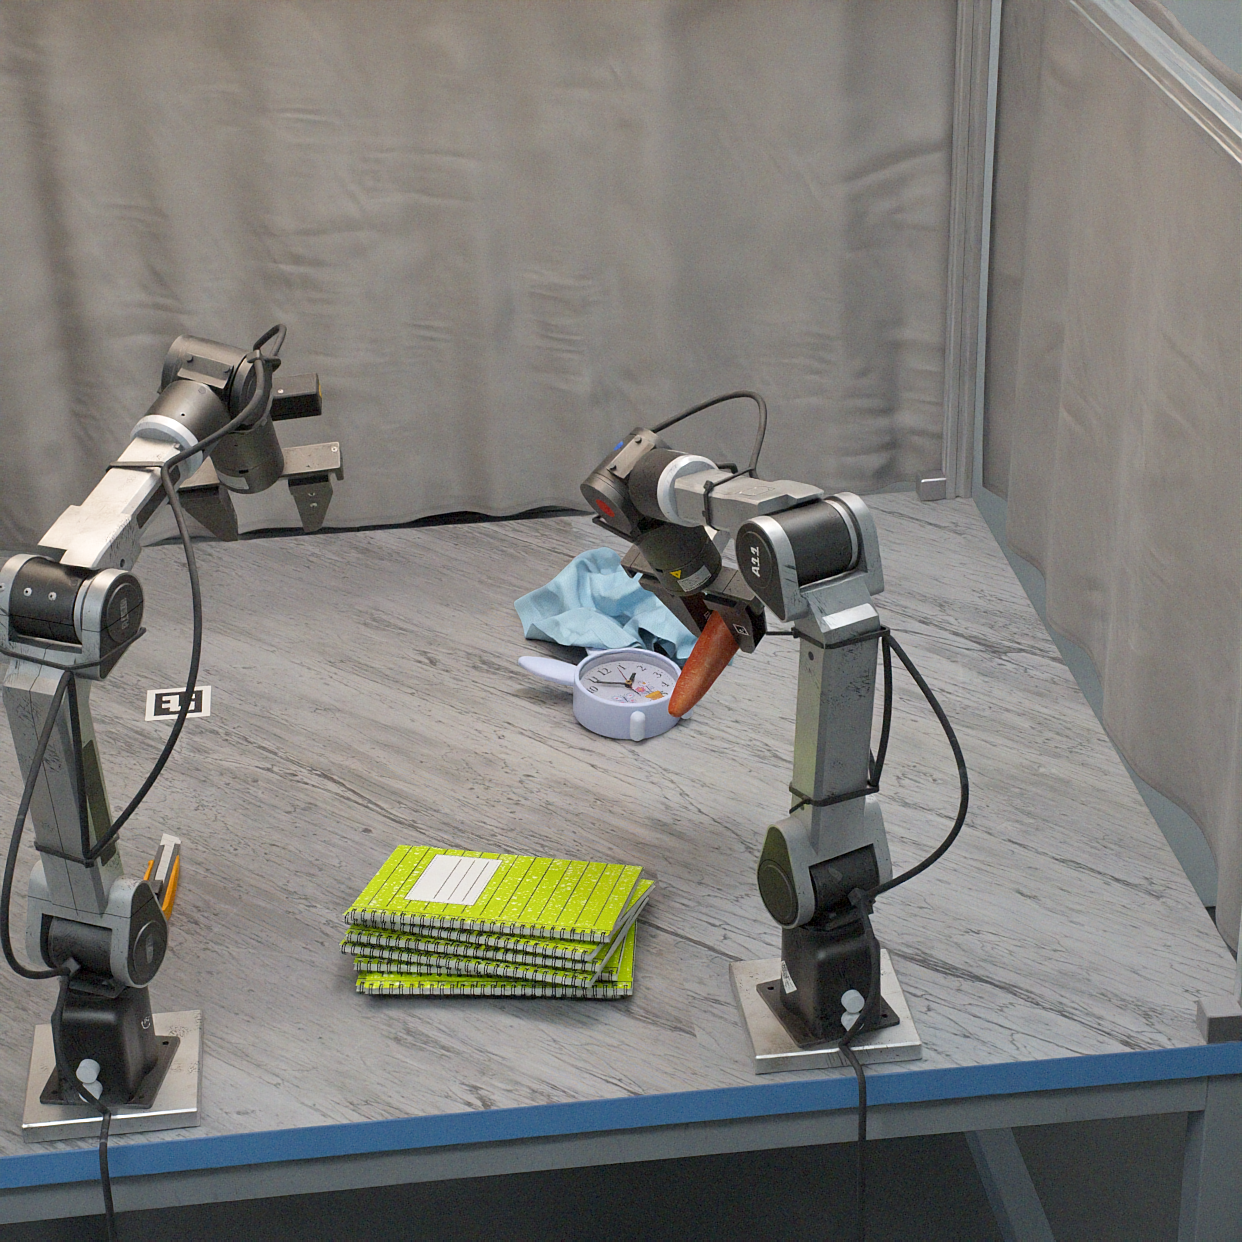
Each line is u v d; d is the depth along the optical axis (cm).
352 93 289.2
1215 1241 230.5
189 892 243.5
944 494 313.4
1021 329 291.2
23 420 299.7
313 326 299.4
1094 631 275.5
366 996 228.5
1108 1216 334.3
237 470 222.9
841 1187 340.2
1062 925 235.4
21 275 293.3
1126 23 232.4
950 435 309.9
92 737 202.0
